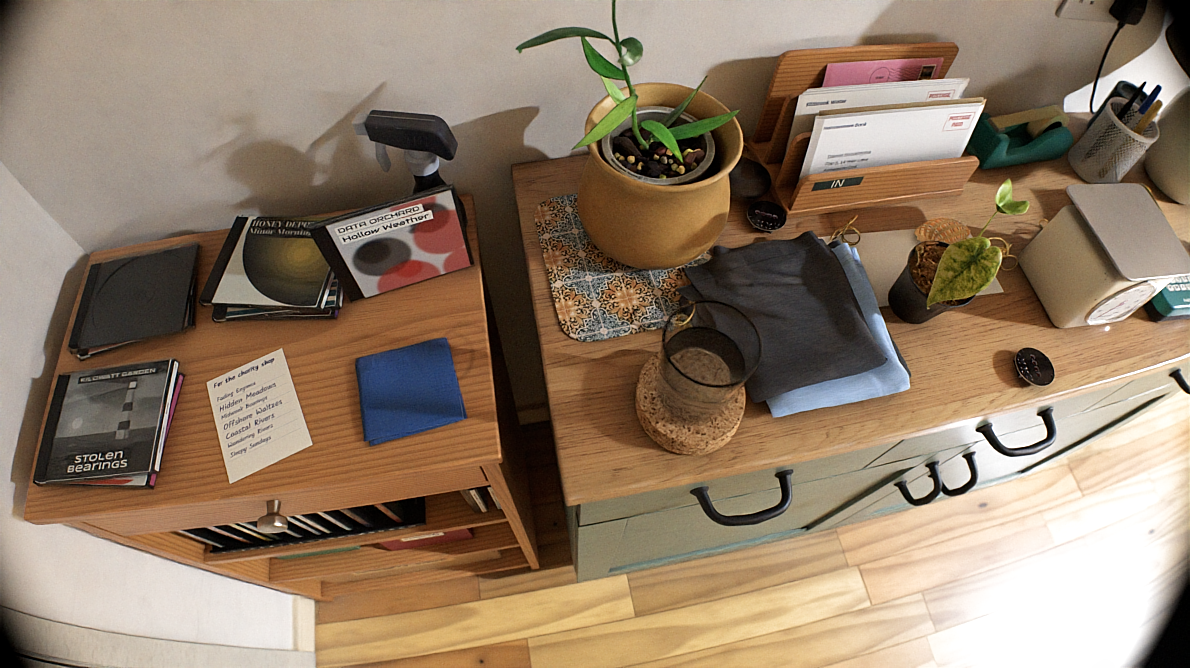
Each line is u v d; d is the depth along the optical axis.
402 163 0.684
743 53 0.637
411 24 0.539
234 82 0.549
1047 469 1.368
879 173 0.628
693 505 0.673
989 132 0.688
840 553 1.272
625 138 0.572
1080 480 1.349
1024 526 1.293
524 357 1.159
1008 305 0.606
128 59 0.498
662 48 0.614
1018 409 0.553
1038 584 1.219
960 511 1.318
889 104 0.597
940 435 0.622
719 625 1.195
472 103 0.631
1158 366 0.566
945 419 0.535
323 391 0.567
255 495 0.514
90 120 0.540
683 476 0.507
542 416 1.405
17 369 0.548
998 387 0.553
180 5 0.470
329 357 0.588
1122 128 0.640
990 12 0.630
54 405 0.529
